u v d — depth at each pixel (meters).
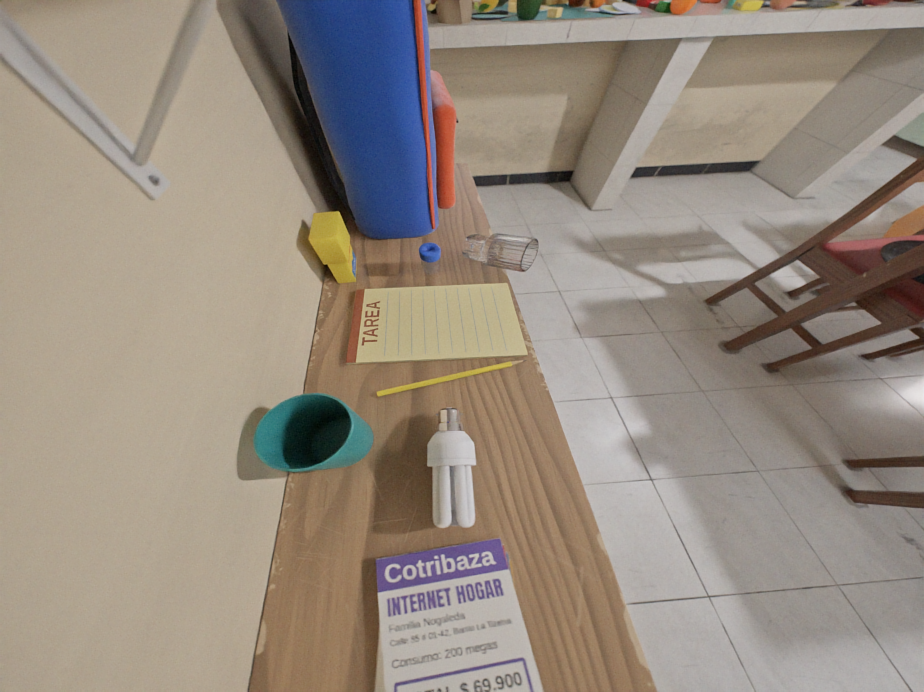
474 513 0.249
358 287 0.445
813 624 0.736
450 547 0.247
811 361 1.180
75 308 0.135
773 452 0.979
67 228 0.135
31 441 0.115
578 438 1.019
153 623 0.152
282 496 0.279
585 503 0.271
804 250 1.002
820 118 1.718
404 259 0.482
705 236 1.672
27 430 0.114
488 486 0.281
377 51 0.288
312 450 0.299
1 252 0.113
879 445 0.985
